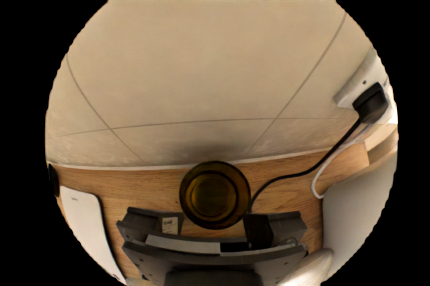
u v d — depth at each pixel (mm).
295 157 285
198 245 67
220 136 163
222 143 182
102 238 153
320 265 99
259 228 107
